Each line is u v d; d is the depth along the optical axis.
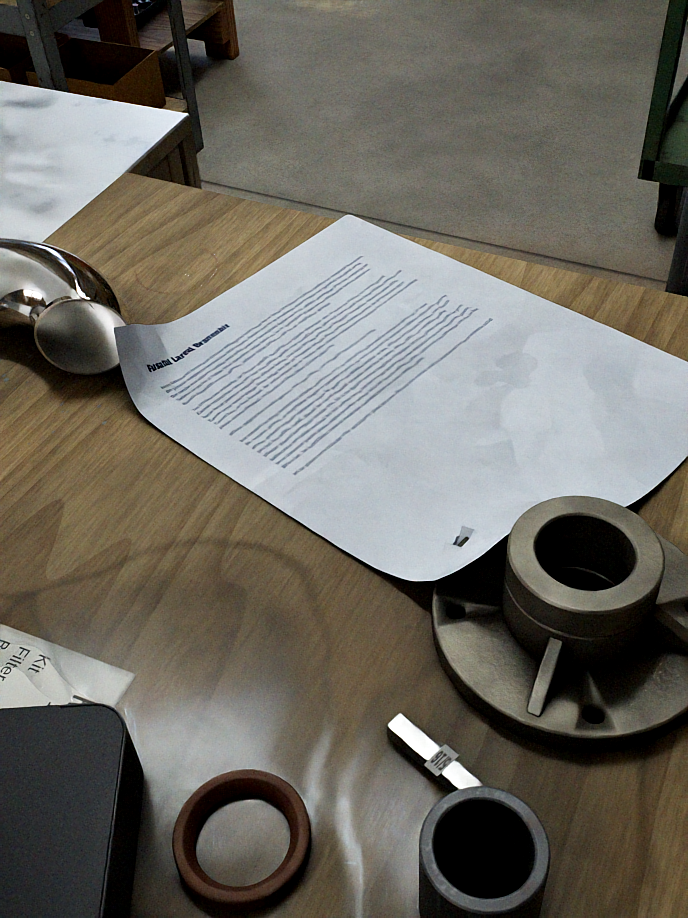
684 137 2.159
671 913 0.352
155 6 2.744
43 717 0.376
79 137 0.835
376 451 0.514
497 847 0.357
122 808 0.358
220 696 0.420
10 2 1.951
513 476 0.497
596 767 0.390
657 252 2.142
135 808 0.377
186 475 0.511
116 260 0.648
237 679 0.426
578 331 0.574
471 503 0.485
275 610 0.449
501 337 0.574
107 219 0.683
